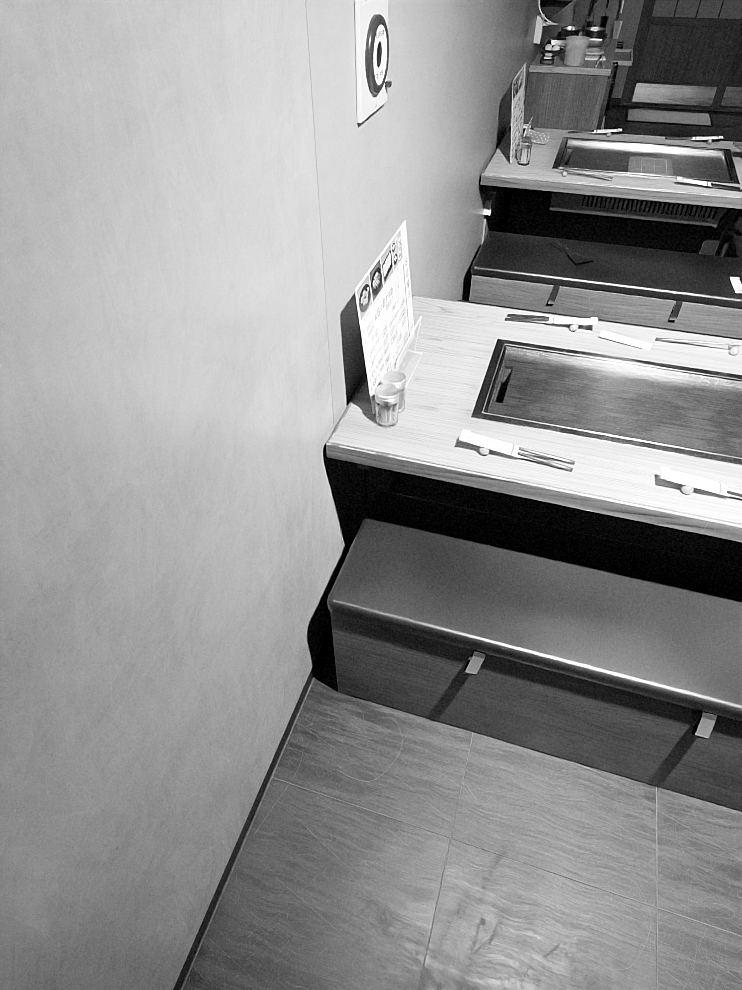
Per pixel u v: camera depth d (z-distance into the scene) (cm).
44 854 71.0
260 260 90.6
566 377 152.9
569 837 142.2
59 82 50.9
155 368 71.7
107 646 74.3
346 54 104.3
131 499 72.6
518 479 125.2
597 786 150.1
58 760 69.8
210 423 86.6
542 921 130.8
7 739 61.3
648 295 243.4
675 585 139.3
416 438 134.7
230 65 73.3
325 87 99.2
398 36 127.1
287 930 130.3
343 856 140.0
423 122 158.8
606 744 143.6
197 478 86.4
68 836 74.8
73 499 63.1
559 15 439.6
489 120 253.1
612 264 255.5
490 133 262.3
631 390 148.6
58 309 55.9
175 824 103.8
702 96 578.9
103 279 60.6
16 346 52.4
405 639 139.7
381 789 150.3
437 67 160.6
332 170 109.0
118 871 88.5
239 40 74.0
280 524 121.3
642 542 204.9
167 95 63.8
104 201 58.5
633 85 589.2
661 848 140.3
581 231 345.7
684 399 145.8
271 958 126.9
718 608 134.7
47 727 66.8
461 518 155.2
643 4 546.9
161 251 68.3
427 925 130.6
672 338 162.4
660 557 145.4
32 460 56.8
